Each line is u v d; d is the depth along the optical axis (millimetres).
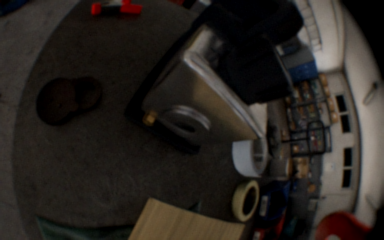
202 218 191
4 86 383
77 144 132
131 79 171
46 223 92
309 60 1521
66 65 124
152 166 176
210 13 74
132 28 176
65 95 116
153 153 178
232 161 258
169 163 188
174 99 99
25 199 82
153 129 164
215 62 66
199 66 63
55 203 107
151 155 176
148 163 173
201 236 188
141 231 143
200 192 210
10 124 466
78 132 133
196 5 1283
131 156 163
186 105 100
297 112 3175
